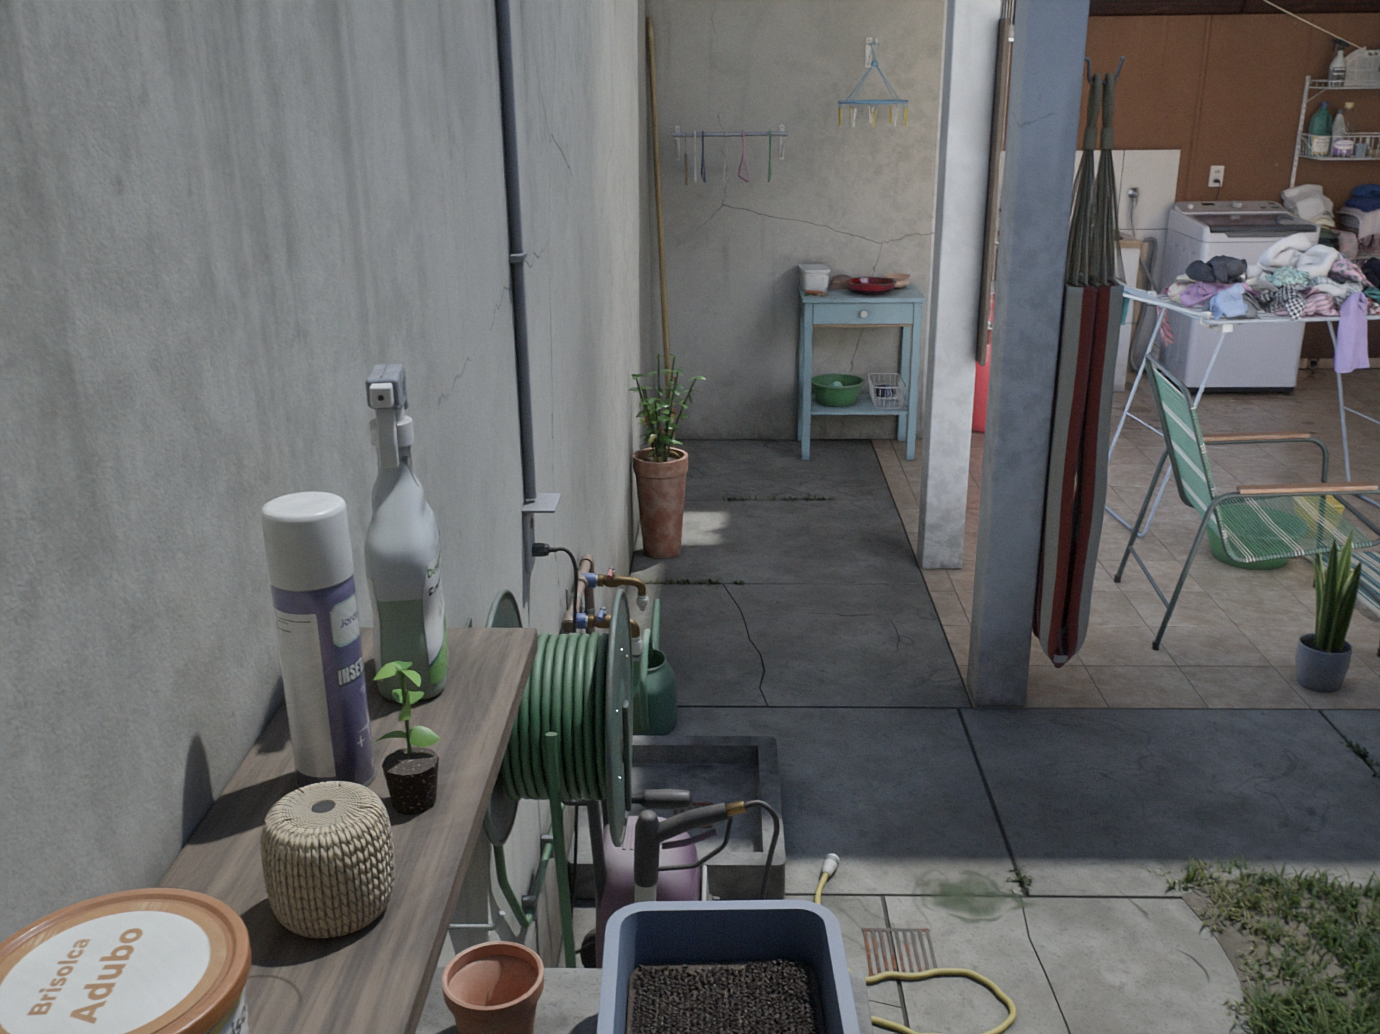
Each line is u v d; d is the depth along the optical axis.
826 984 1.277
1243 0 7.057
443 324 1.623
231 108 0.926
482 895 1.881
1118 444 6.251
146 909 0.575
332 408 1.164
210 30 0.888
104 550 0.736
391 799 0.876
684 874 2.307
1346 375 7.533
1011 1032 2.495
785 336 6.226
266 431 0.996
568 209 2.919
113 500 0.747
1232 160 7.292
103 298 0.735
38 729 0.665
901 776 3.389
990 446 3.525
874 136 5.890
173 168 0.829
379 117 1.323
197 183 0.866
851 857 3.048
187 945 0.551
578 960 2.710
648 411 4.629
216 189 0.899
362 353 1.260
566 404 2.880
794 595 4.540
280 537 0.824
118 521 0.753
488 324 1.931
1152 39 7.082
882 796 3.298
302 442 1.081
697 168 5.963
